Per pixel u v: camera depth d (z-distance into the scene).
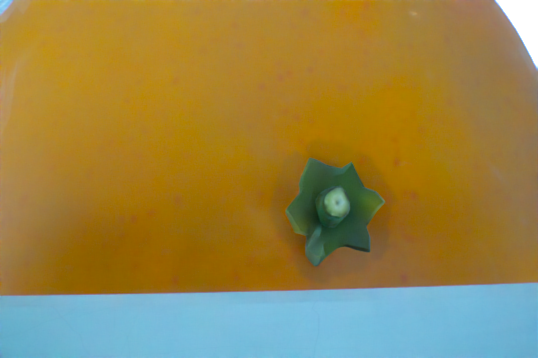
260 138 0.108
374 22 0.113
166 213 0.106
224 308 0.078
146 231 0.105
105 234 0.106
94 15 0.111
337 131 0.110
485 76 0.116
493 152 0.113
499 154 0.113
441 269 0.109
